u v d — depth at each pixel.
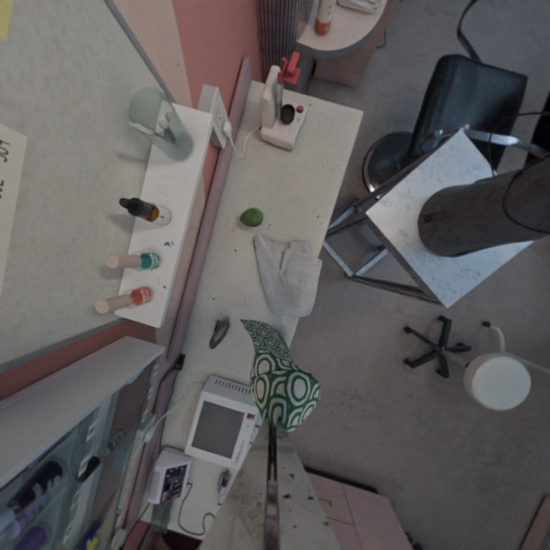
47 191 0.192
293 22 0.581
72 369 0.278
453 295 0.616
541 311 1.450
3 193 0.163
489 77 0.865
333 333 1.530
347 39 0.632
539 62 1.324
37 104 0.168
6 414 0.202
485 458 1.557
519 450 1.540
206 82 0.417
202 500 0.729
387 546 1.219
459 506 1.598
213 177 0.567
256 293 0.659
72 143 0.201
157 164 0.305
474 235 0.482
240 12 0.470
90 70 0.198
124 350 0.348
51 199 0.197
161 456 0.675
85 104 0.202
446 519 1.612
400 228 0.607
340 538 1.192
